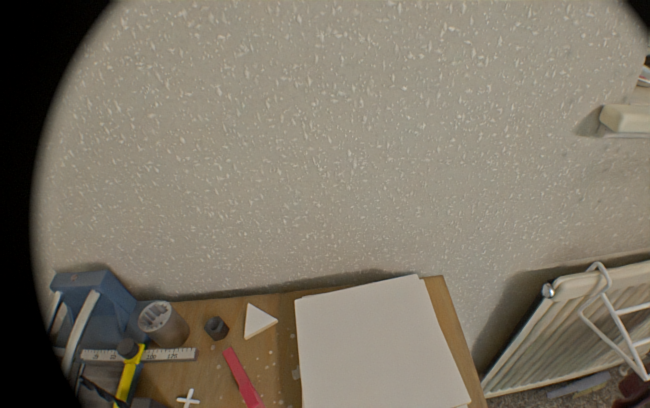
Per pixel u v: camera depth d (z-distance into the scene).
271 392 0.295
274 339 0.342
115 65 0.204
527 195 0.356
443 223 0.373
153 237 0.333
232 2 0.191
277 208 0.326
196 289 0.409
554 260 0.464
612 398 0.927
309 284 0.430
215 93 0.234
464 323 0.578
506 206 0.365
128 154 0.258
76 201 0.283
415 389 0.266
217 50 0.212
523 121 0.285
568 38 0.231
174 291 0.408
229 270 0.389
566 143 0.308
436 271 0.443
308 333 0.309
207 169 0.282
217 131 0.257
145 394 0.287
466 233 0.391
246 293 0.428
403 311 0.324
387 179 0.316
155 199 0.297
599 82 0.261
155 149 0.259
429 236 0.387
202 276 0.391
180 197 0.300
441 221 0.370
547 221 0.394
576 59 0.244
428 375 0.274
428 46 0.229
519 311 0.575
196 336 0.340
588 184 0.355
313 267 0.404
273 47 0.217
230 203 0.313
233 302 0.374
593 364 0.769
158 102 0.231
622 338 0.645
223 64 0.220
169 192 0.294
